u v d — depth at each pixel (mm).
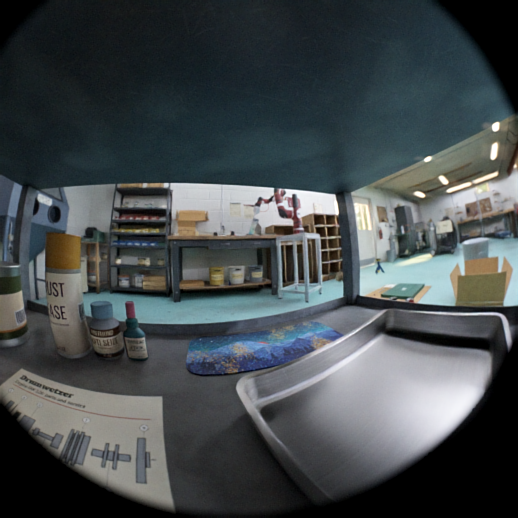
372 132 189
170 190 2660
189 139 225
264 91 147
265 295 2396
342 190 446
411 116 132
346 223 439
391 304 282
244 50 99
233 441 68
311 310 377
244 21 71
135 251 2580
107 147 205
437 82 63
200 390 141
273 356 216
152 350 222
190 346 251
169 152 252
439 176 2755
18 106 58
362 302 372
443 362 62
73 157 201
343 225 451
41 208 888
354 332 186
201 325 313
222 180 378
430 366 72
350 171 325
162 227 2774
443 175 2651
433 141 159
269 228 3030
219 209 3080
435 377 52
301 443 56
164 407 102
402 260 3524
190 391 137
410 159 234
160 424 77
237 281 2461
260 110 176
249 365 196
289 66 113
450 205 3913
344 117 172
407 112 128
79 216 2131
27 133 102
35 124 99
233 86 140
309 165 311
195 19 66
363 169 309
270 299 2157
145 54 88
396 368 106
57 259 153
